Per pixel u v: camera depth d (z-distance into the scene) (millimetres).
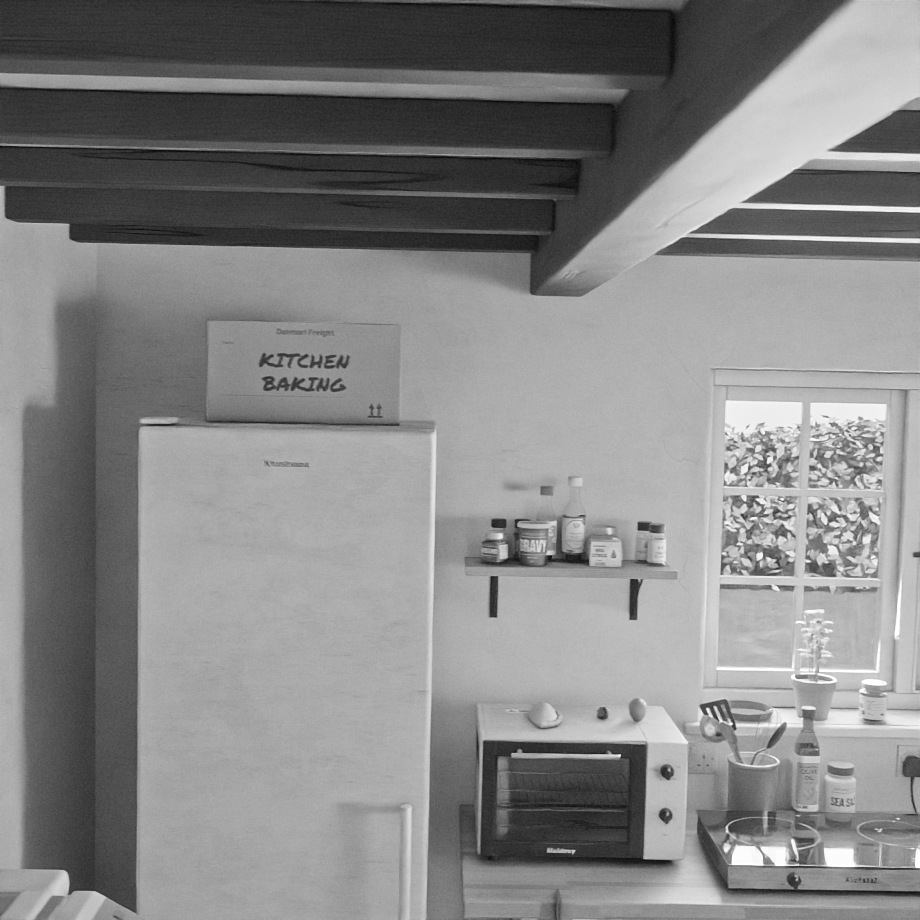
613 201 1693
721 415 3473
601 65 1266
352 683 2612
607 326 3266
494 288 3255
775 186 2162
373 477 2583
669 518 3303
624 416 3283
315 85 1633
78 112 1680
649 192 1477
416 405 3273
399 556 2595
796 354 3278
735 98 1009
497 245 3005
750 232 2572
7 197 2542
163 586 2592
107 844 3341
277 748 2619
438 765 3340
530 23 1262
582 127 1691
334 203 2553
